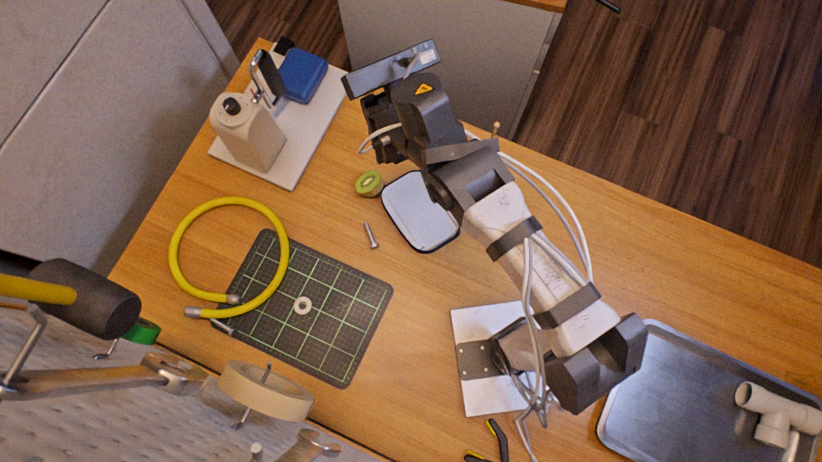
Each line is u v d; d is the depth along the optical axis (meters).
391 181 1.022
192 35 1.072
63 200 0.934
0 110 0.753
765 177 1.967
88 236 1.033
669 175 1.969
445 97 0.518
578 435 0.898
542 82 2.074
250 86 1.059
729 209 1.933
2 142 0.777
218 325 0.934
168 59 1.035
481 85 1.648
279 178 1.006
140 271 0.974
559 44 2.121
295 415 0.556
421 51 0.605
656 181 1.963
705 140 2.008
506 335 0.772
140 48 0.954
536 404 0.783
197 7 1.051
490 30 1.387
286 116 1.041
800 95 2.059
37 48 0.766
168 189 1.017
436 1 1.334
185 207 1.007
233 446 0.469
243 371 0.565
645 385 0.918
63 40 0.800
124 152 1.028
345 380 0.918
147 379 0.343
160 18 0.969
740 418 0.904
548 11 1.266
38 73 0.784
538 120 2.030
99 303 0.499
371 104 0.634
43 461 0.283
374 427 0.901
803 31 2.137
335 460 0.597
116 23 0.880
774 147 2.000
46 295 0.461
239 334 0.939
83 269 0.527
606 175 1.969
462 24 1.393
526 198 1.012
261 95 0.922
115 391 0.466
